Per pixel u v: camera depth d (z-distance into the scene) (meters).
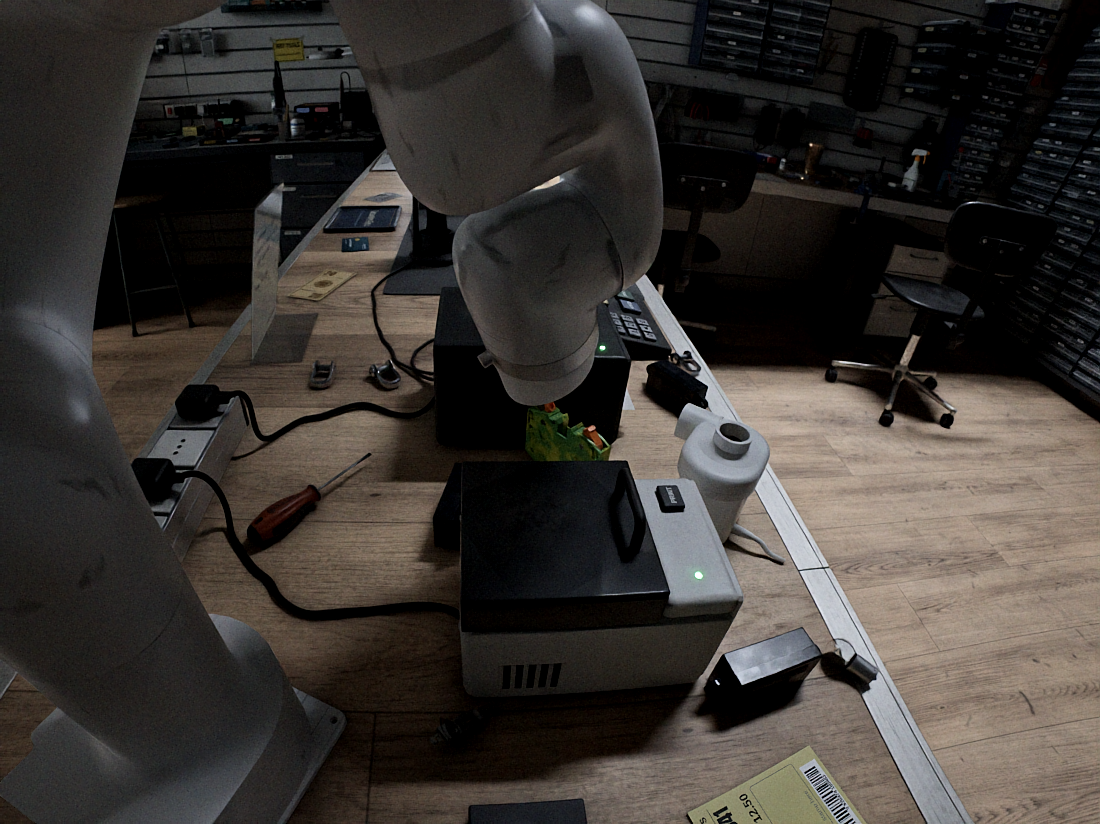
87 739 0.237
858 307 2.570
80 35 0.166
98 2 0.114
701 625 0.325
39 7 0.143
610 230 0.288
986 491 1.843
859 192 2.188
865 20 2.315
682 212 2.881
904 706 0.360
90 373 0.211
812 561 0.482
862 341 2.848
